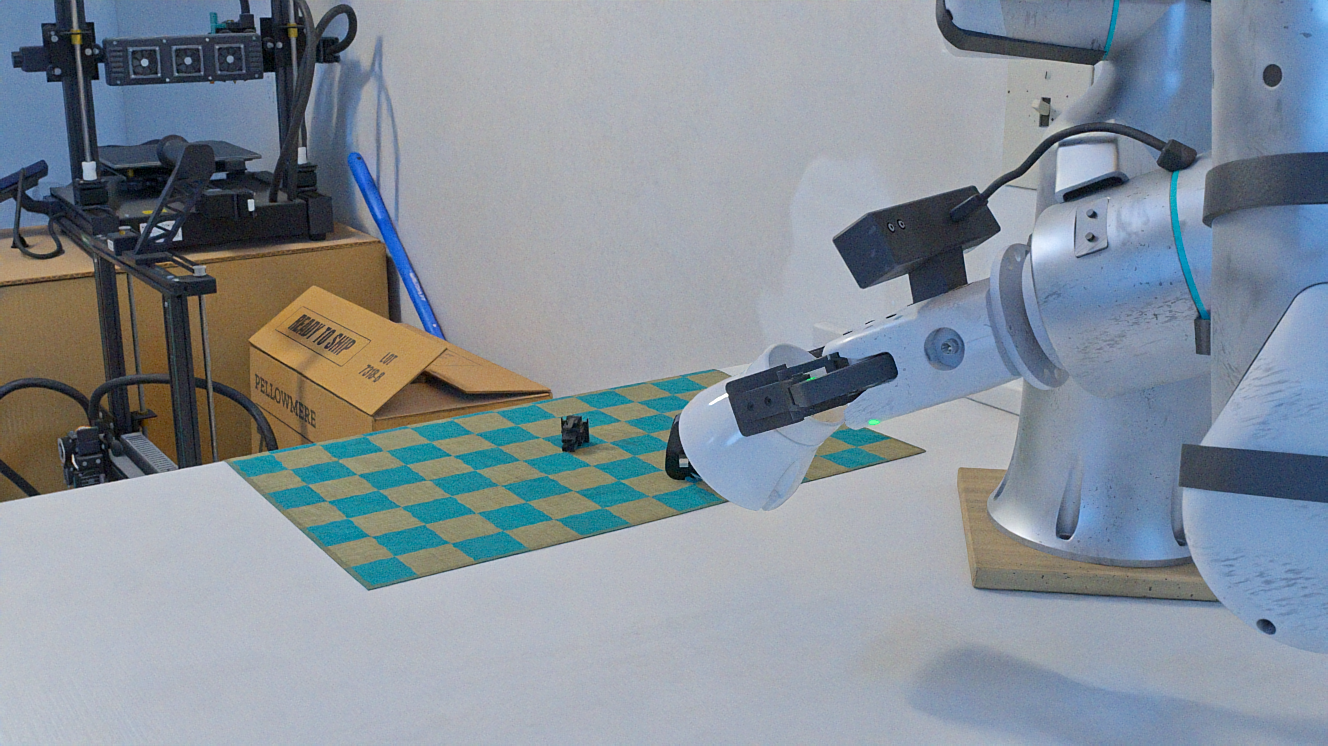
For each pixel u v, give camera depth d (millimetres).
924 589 898
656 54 1647
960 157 1277
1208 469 511
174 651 813
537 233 1945
